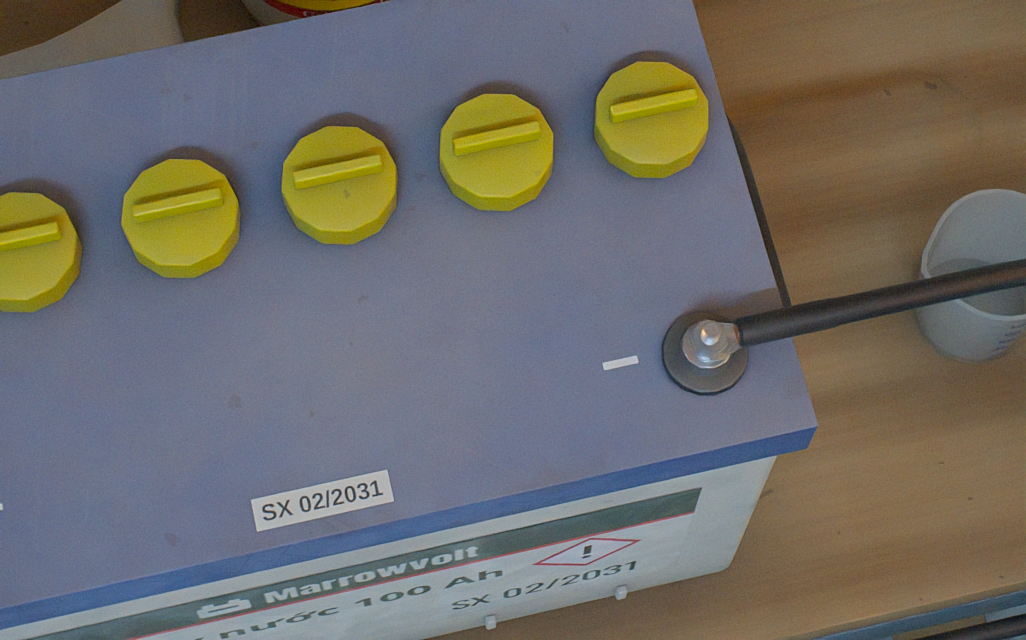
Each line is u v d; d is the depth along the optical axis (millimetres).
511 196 700
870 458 886
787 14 962
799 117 943
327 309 699
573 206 712
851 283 915
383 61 732
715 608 863
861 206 928
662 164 705
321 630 799
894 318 909
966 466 885
